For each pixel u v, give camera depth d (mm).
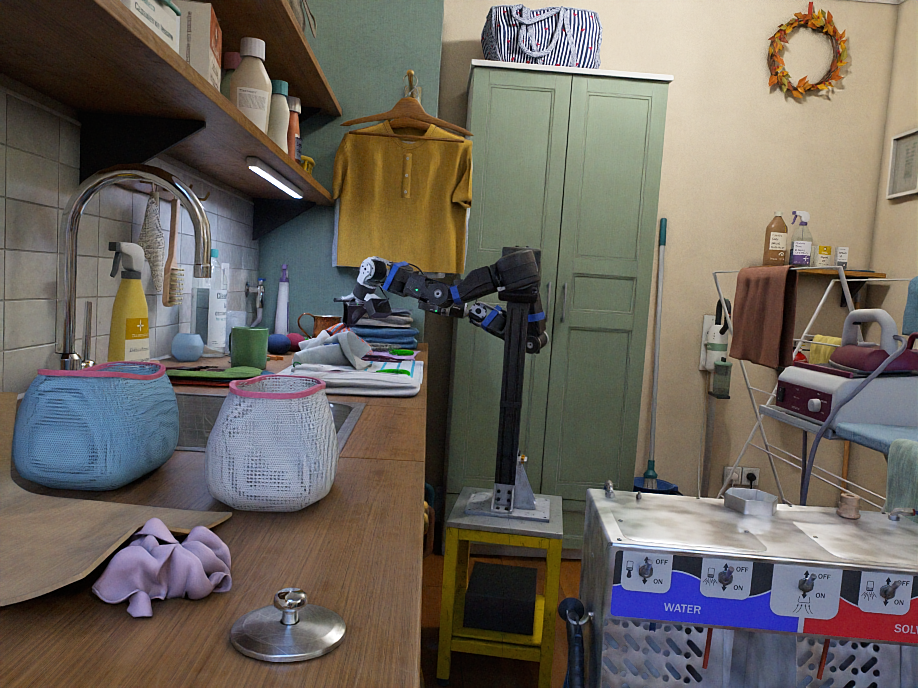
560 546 1953
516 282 1897
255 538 594
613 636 1040
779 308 2284
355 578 527
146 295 1608
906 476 1184
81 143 1264
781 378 1702
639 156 2889
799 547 868
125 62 935
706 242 3384
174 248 1631
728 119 3339
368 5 2572
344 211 2454
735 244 3390
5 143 1047
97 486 676
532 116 2859
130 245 1266
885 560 840
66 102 1195
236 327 1644
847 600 829
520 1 3257
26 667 385
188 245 1860
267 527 621
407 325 2434
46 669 384
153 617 449
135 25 823
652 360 3422
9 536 554
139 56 904
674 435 3457
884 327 1492
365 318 2411
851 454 3472
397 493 747
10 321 1087
